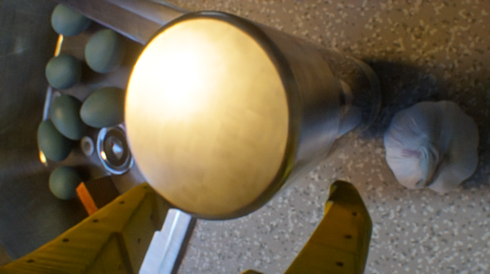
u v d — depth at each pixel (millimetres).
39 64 596
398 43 200
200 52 80
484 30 176
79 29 532
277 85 72
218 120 80
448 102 170
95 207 523
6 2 492
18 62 559
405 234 211
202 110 81
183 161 86
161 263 308
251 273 53
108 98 485
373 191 218
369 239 79
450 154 157
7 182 593
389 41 202
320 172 233
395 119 182
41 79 613
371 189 218
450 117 162
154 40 85
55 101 548
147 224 97
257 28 74
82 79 585
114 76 546
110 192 560
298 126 72
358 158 220
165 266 305
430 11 189
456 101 188
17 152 633
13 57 547
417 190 205
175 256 297
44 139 567
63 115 540
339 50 217
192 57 81
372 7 204
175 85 84
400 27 198
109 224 84
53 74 532
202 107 81
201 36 79
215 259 282
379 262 220
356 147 220
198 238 288
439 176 164
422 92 197
